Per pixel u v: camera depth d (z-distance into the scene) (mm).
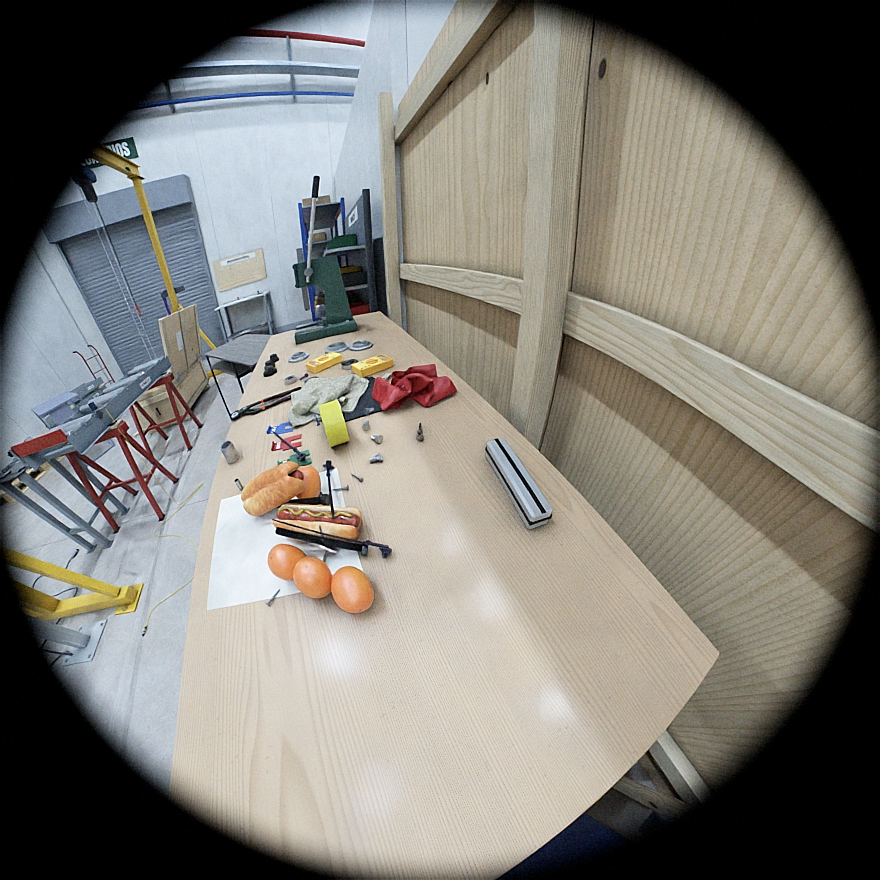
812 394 166
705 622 329
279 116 2360
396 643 285
